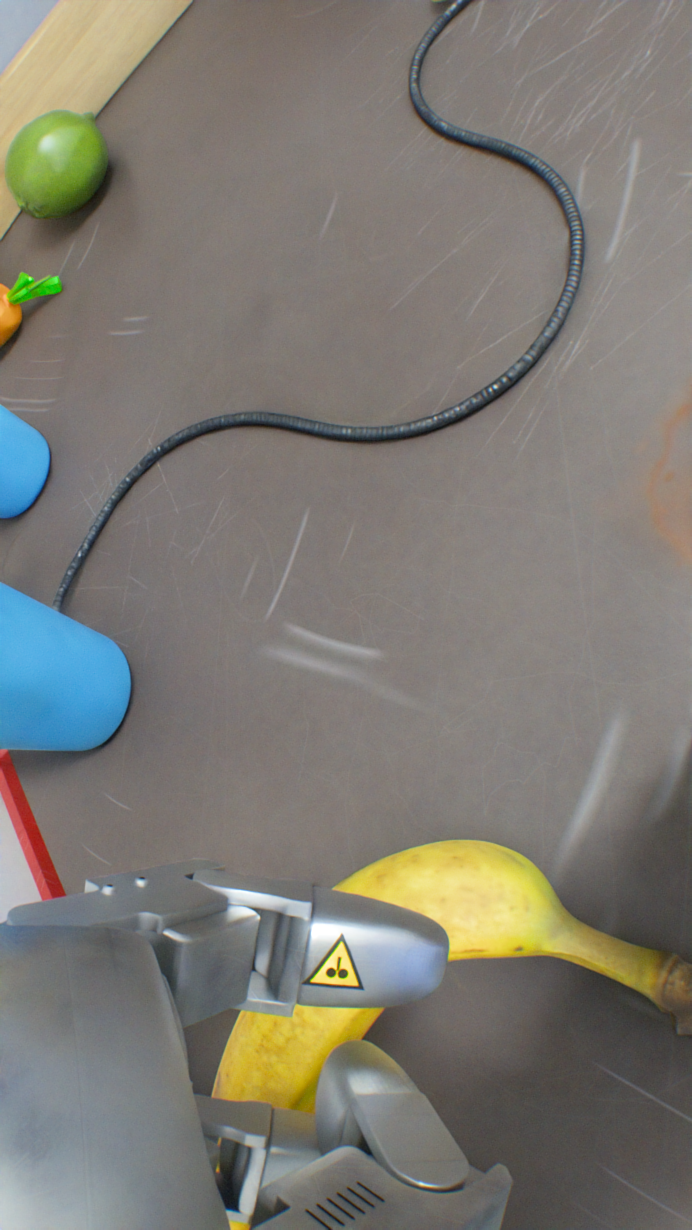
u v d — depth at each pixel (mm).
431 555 252
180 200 396
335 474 286
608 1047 174
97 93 478
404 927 150
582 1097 175
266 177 355
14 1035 91
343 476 283
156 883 155
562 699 211
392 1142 111
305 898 153
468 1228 92
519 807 211
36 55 443
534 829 207
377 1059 142
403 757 241
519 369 240
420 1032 211
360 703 256
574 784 202
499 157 267
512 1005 195
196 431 335
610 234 230
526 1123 182
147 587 337
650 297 217
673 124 221
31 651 275
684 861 176
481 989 203
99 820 321
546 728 212
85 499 381
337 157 326
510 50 274
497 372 250
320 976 148
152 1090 87
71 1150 76
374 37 330
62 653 290
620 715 198
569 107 250
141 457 361
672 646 193
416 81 299
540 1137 178
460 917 188
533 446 235
